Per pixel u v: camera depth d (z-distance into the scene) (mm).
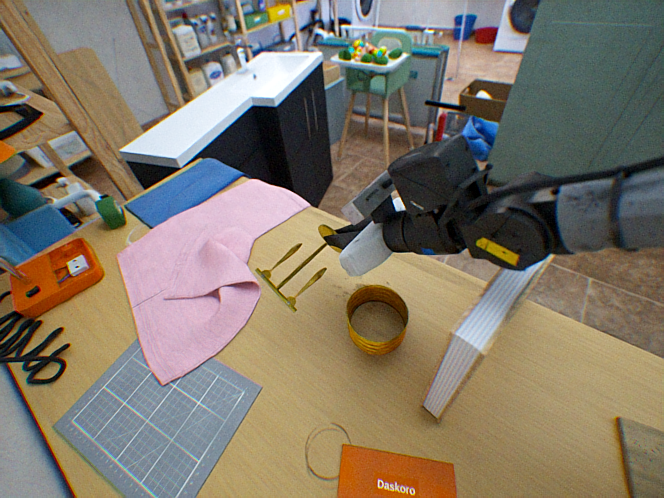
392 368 440
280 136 1406
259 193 759
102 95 2632
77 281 579
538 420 380
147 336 507
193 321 521
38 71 599
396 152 2417
